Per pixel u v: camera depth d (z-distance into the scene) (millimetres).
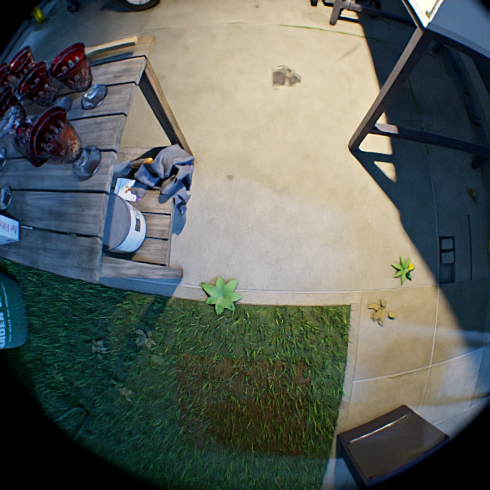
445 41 518
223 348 1058
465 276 1136
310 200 1224
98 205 427
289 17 1541
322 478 845
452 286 1125
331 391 1006
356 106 1357
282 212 1209
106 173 442
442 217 1215
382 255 1167
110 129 464
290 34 1490
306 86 1380
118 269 557
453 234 1193
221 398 966
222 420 957
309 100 1356
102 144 456
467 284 1125
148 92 699
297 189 1236
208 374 1017
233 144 1285
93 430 878
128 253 931
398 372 1022
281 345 1065
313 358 1050
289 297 1121
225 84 1375
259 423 955
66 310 1062
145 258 929
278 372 1026
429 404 955
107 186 442
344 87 1387
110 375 992
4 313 816
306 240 1181
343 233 1190
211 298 1099
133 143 1286
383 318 1083
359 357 1051
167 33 1497
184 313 1092
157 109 790
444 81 1458
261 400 989
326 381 1020
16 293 978
